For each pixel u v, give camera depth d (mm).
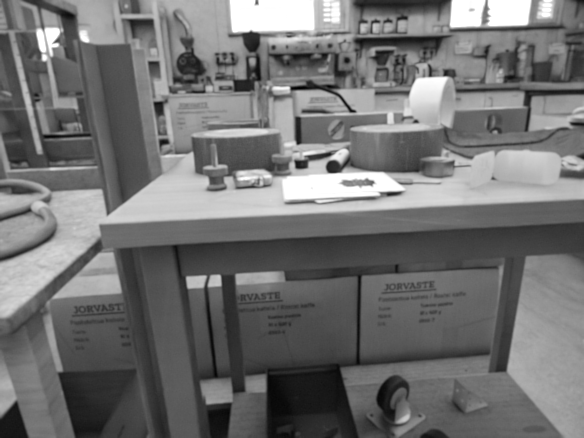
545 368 1298
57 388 404
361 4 3800
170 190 400
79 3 6386
